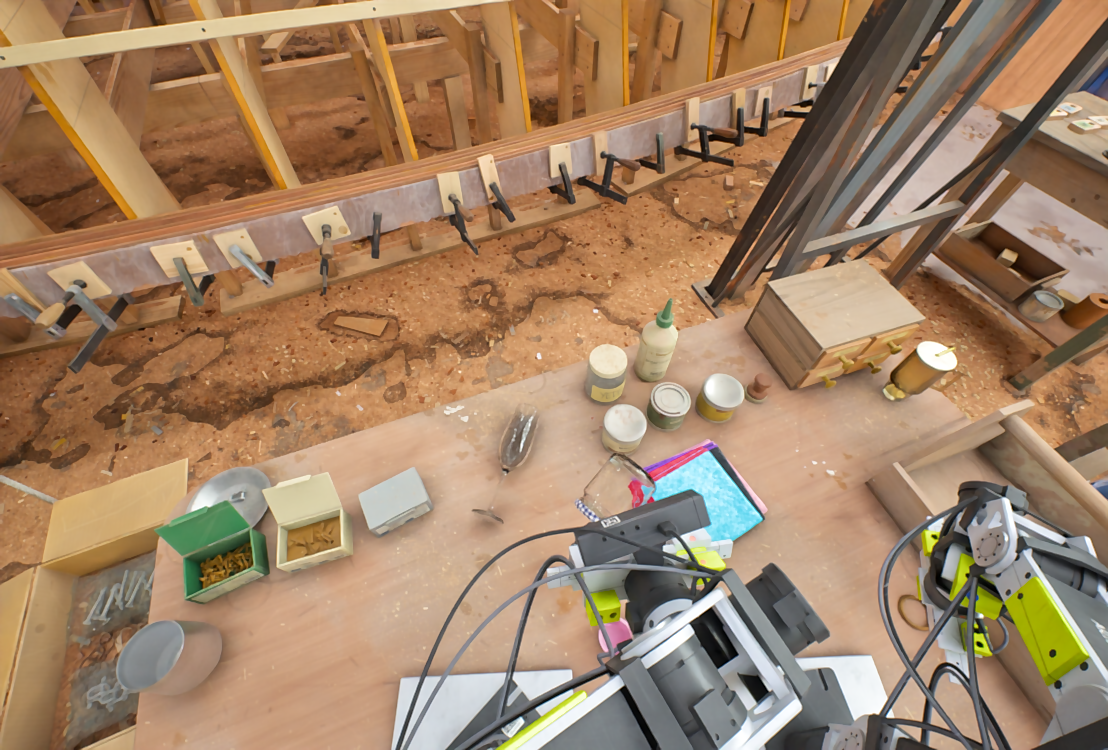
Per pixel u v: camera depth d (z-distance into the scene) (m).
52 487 1.598
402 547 0.765
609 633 0.692
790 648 0.342
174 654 0.663
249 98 1.348
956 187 1.858
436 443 0.878
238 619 0.702
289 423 1.752
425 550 0.763
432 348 1.970
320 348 1.952
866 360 0.939
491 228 2.380
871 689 0.641
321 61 1.989
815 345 0.853
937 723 0.633
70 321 1.401
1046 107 1.425
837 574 0.745
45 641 0.790
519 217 2.436
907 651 0.683
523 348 1.974
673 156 2.799
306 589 0.727
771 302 0.940
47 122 1.772
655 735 0.262
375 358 1.937
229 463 1.655
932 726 0.407
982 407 1.795
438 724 0.615
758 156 2.873
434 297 2.138
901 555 0.763
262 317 2.057
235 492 0.809
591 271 2.236
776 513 0.803
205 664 0.627
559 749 0.261
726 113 1.914
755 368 0.987
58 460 1.657
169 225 1.346
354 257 2.241
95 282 1.322
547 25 2.068
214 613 0.706
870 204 2.600
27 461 1.654
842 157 1.257
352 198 1.459
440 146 2.933
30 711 0.732
